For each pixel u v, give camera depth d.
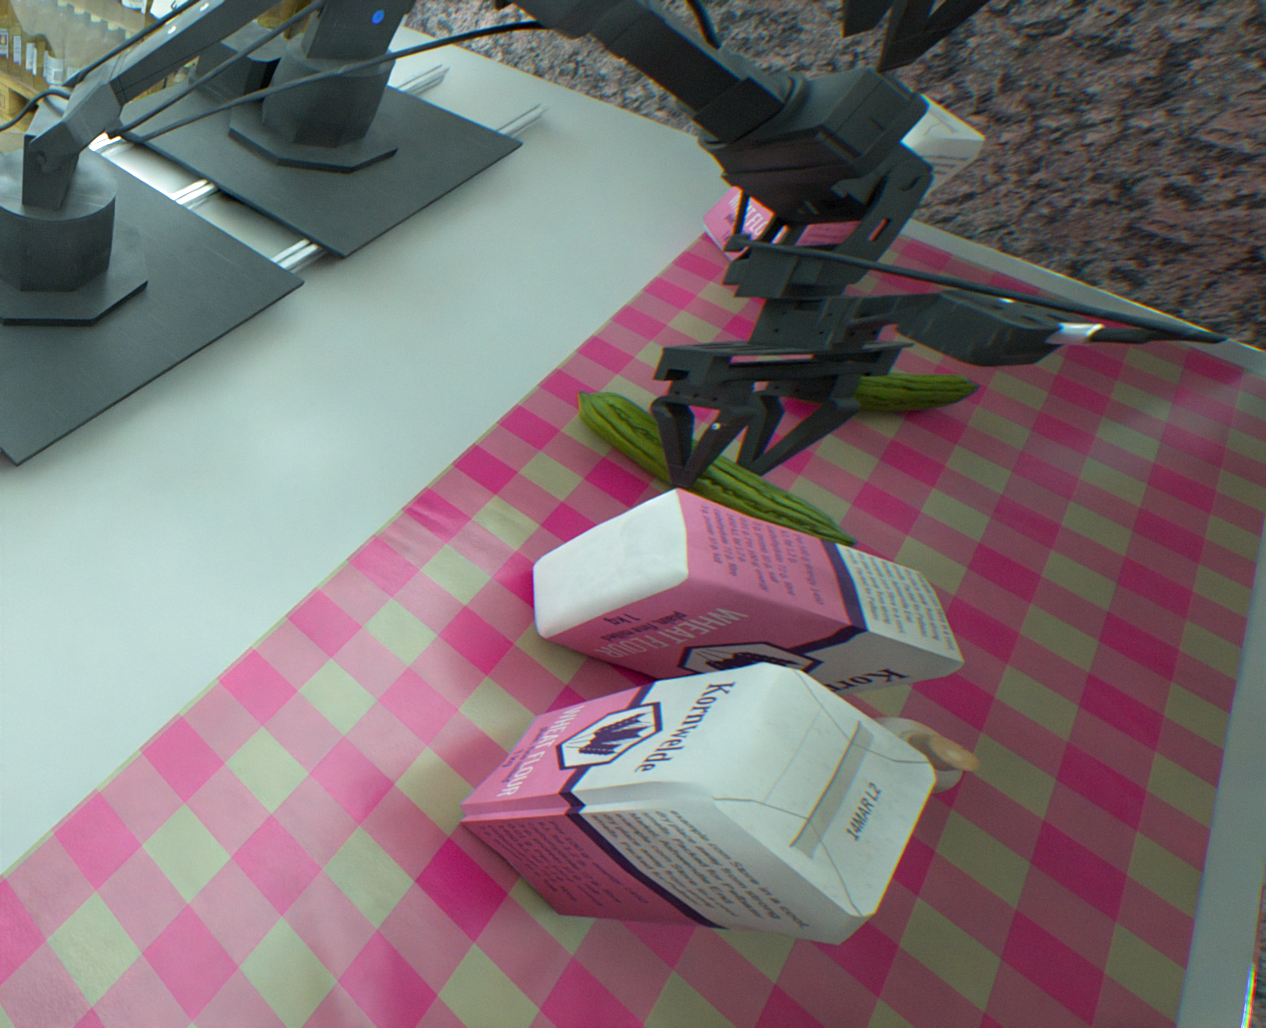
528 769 0.342
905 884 0.350
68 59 2.071
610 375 0.566
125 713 0.398
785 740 0.250
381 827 0.363
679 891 0.267
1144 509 0.491
